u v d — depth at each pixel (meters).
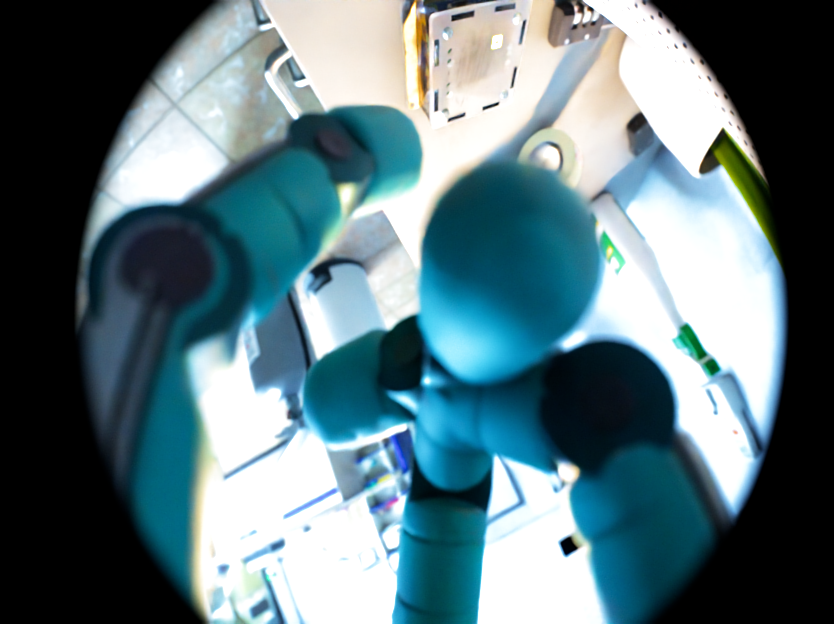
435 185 0.271
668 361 0.674
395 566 4.559
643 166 0.430
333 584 4.953
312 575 5.068
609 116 0.300
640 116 0.316
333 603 4.887
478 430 0.051
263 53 0.707
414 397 0.057
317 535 5.234
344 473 3.548
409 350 0.061
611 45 0.223
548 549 3.353
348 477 3.585
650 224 0.538
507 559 3.717
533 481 4.723
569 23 0.179
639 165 0.422
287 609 4.811
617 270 0.441
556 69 0.224
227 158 0.877
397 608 0.062
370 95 0.181
